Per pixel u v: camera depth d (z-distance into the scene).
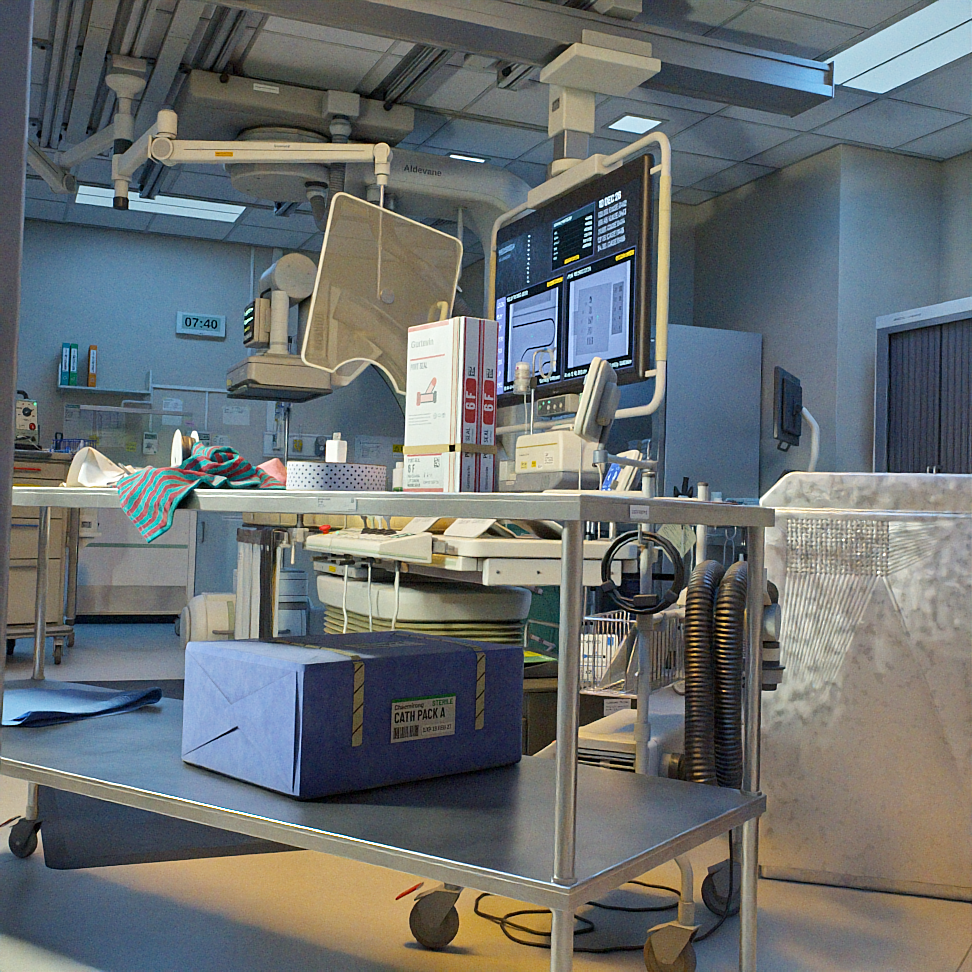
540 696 2.814
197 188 7.905
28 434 6.320
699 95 5.052
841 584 2.763
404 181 6.040
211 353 9.383
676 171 7.216
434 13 4.313
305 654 1.761
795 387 5.724
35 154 5.804
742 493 7.082
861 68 5.530
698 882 2.765
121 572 7.489
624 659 2.337
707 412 6.998
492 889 1.375
